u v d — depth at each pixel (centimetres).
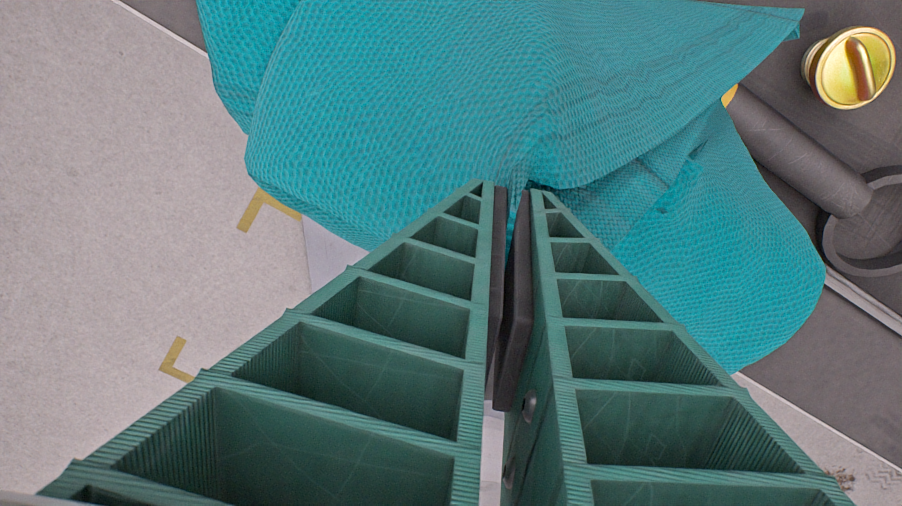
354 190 12.2
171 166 110.6
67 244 115.1
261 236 116.5
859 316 19.3
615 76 14.1
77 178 110.5
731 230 17.6
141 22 101.4
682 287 17.8
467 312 5.7
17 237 114.0
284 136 13.3
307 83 13.4
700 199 17.4
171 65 104.1
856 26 41.3
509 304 7.1
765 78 45.5
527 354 6.5
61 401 127.9
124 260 116.9
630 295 6.7
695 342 5.8
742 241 17.7
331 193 12.5
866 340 19.6
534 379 5.8
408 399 5.1
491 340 6.5
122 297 119.7
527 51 11.6
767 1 43.5
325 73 13.3
